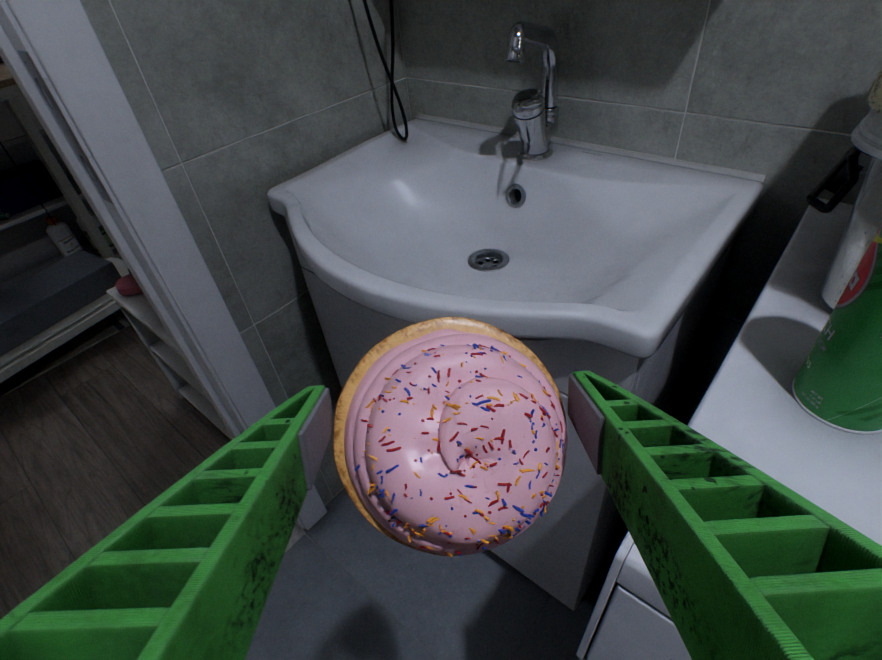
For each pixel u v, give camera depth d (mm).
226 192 758
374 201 837
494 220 819
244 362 889
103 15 560
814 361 344
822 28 528
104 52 564
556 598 987
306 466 103
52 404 1678
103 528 1296
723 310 792
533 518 112
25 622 56
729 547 65
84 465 1463
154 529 76
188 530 76
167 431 1538
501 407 104
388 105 940
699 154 684
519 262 775
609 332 478
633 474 86
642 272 542
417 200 855
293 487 96
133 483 1398
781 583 56
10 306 1709
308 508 1206
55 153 2124
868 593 54
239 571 71
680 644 291
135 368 1784
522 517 103
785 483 317
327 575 1152
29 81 565
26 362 1671
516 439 103
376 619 1069
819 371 339
